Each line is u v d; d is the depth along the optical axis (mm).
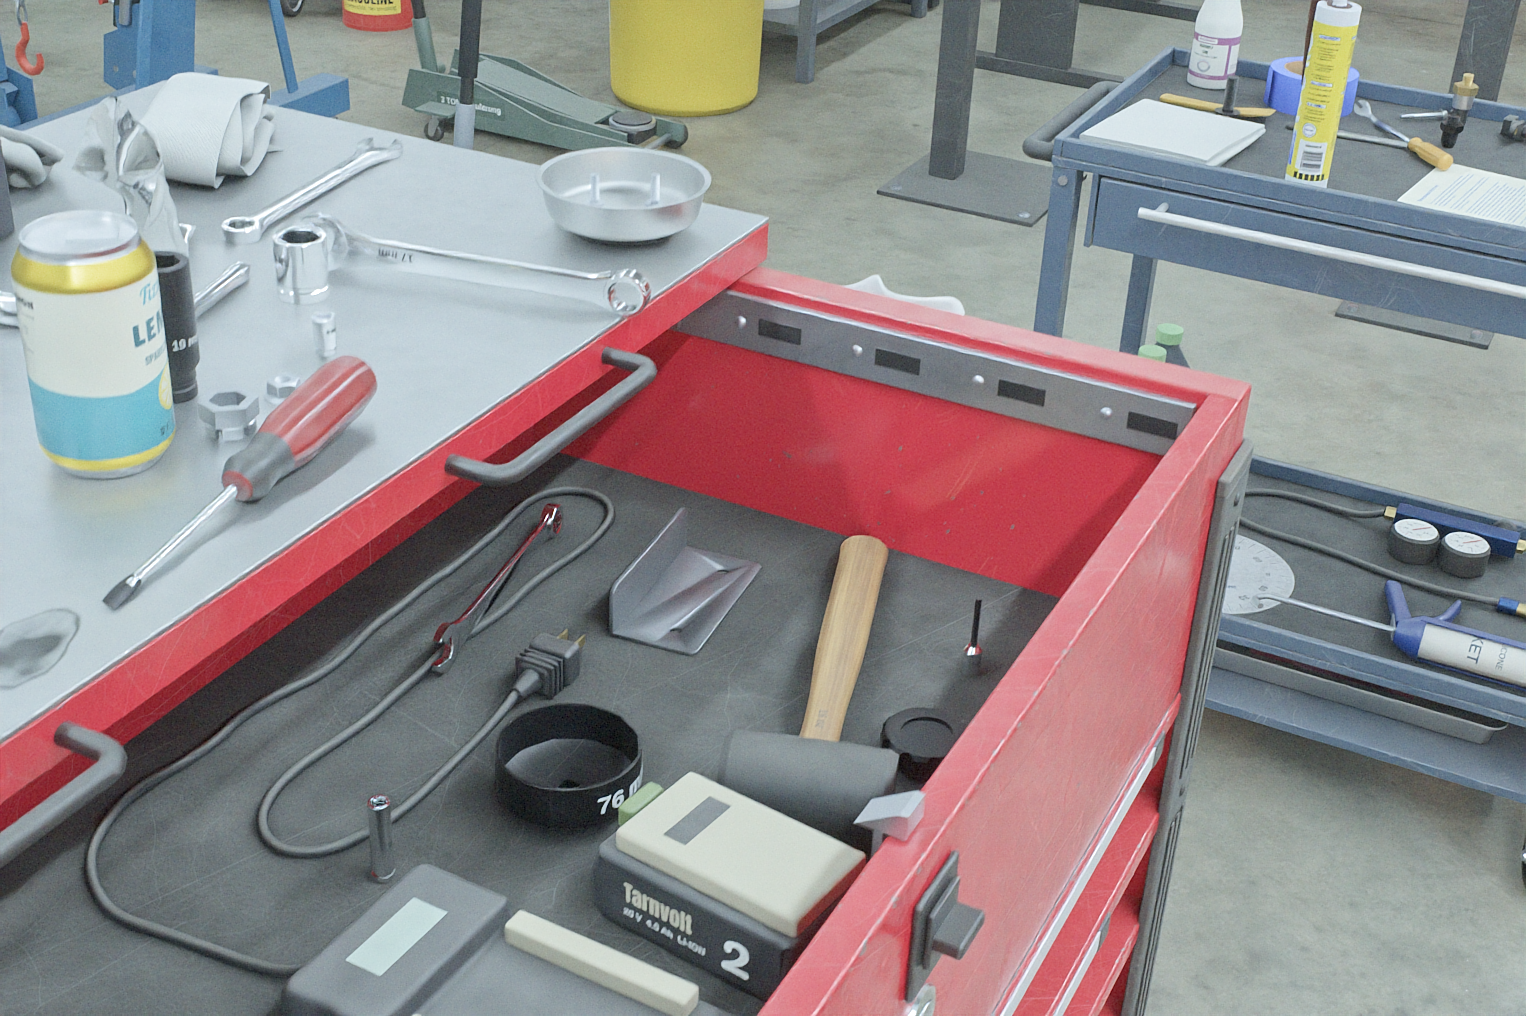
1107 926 1222
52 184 1313
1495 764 2517
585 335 1140
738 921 947
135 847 1042
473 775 1109
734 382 1351
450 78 4843
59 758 817
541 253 1245
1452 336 4079
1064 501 1270
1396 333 4110
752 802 1006
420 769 1112
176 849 1042
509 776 1048
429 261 1183
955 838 832
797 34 5384
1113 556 1013
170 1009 940
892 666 1224
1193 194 2488
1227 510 1196
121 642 844
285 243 1142
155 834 1052
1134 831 1290
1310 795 2705
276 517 942
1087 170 2371
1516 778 2493
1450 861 2593
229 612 896
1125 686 1090
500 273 1174
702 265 1245
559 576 1300
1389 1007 2347
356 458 997
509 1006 884
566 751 1113
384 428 1027
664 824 987
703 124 5099
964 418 1278
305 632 1228
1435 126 2546
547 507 1332
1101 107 2486
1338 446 3640
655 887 972
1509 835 2647
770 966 944
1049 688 919
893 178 4769
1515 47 6088
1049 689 920
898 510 1334
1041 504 1279
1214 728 2835
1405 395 3846
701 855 968
